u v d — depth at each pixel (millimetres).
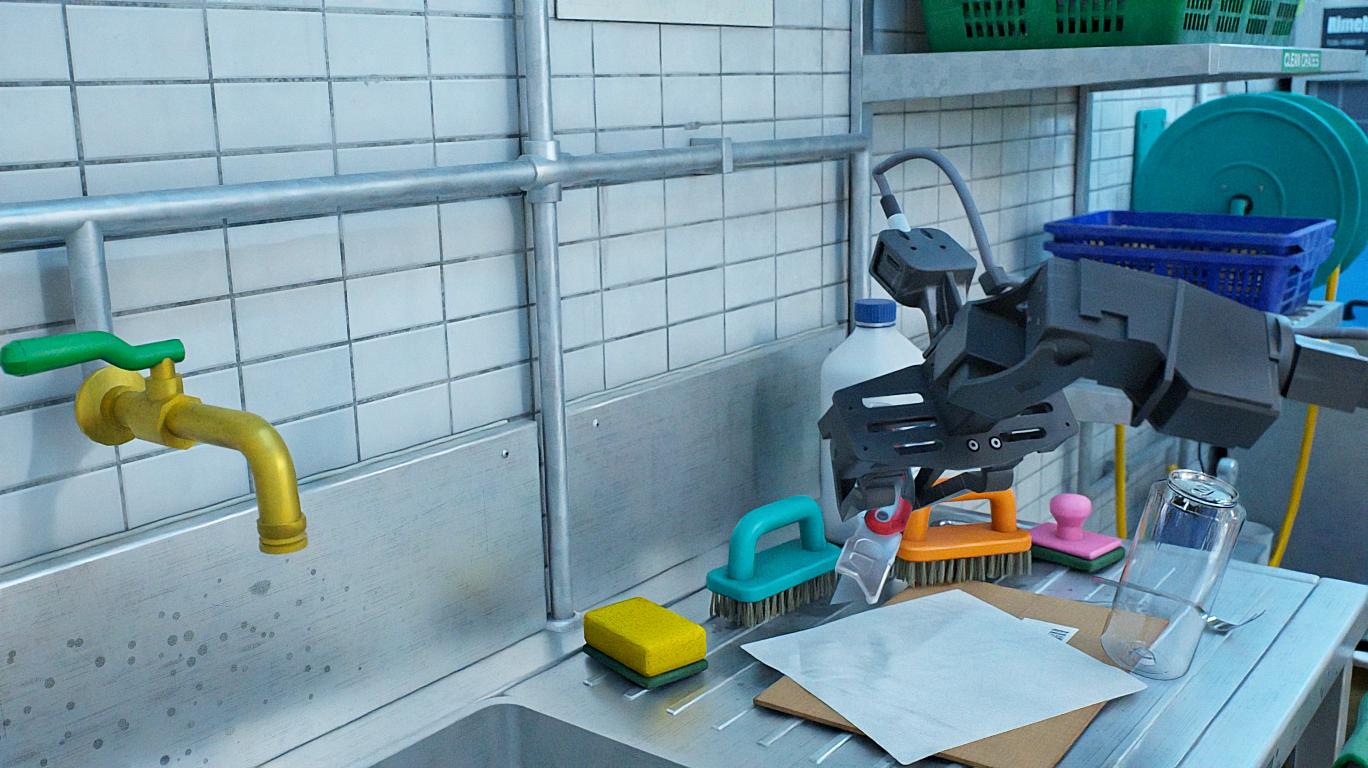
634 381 1302
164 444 774
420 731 1026
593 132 1216
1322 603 1228
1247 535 2841
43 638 830
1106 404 1442
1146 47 1343
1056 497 1363
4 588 806
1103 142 2243
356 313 1024
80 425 810
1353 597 1240
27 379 824
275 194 905
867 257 1566
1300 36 2977
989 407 665
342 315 1013
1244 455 2922
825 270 1571
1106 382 640
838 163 1565
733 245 1414
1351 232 2144
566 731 1040
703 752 990
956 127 1798
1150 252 1856
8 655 813
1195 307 626
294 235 970
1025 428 732
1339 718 1265
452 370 1112
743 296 1441
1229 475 2614
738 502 1443
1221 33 1477
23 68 799
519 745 1076
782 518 1236
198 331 916
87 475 864
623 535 1288
